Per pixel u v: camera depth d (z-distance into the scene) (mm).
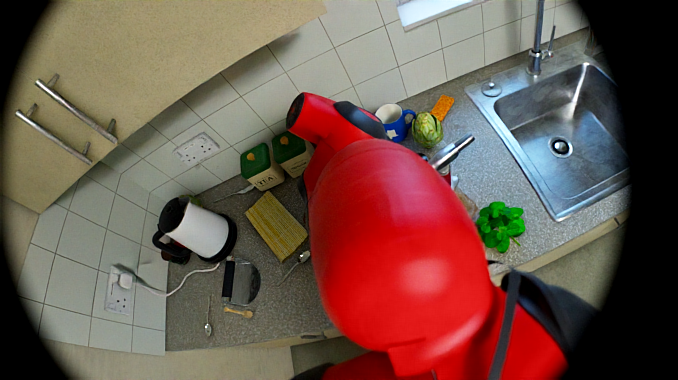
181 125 842
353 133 411
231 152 979
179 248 943
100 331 638
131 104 417
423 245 114
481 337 111
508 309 110
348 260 124
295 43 696
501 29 712
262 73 753
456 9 664
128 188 968
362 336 125
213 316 806
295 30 666
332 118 433
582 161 680
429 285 110
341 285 124
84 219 744
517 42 752
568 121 757
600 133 680
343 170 187
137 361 703
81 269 670
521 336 103
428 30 706
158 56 364
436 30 708
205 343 767
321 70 776
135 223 941
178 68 388
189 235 797
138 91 402
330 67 772
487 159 680
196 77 408
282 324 704
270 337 697
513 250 546
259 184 941
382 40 721
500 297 121
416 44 741
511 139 669
